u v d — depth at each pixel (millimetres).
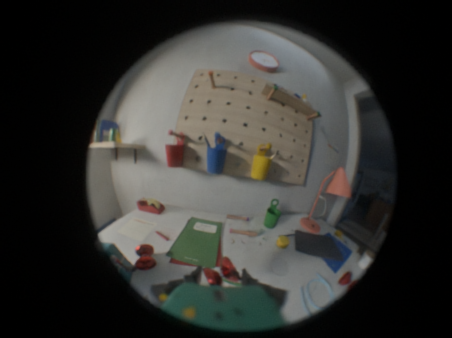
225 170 357
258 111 316
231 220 389
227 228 329
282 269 157
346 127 463
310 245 228
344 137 482
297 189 491
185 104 259
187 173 374
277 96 277
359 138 399
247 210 467
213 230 292
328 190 259
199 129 301
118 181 278
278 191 469
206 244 220
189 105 265
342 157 526
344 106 404
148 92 206
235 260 189
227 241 260
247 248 241
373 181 1620
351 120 419
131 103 186
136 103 201
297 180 424
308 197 530
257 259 198
